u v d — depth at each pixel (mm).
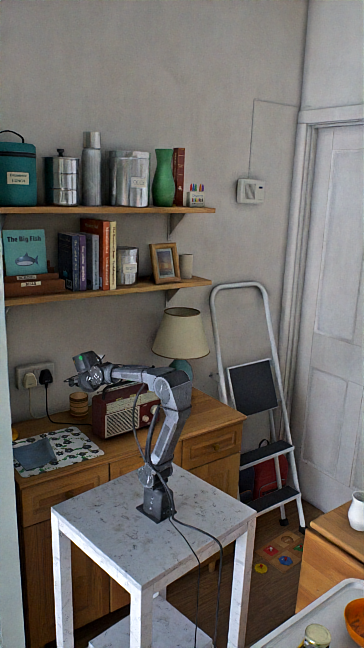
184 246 2297
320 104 2423
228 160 2333
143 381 1383
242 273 2543
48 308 1983
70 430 1940
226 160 2326
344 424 2616
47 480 1631
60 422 1994
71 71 1826
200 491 1573
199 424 2033
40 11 1717
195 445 2010
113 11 1864
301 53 2445
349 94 2290
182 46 2063
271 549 2472
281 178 2553
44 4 1719
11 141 1761
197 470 2042
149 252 2196
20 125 1766
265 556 2440
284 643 1104
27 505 1622
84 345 2113
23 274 1799
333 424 2679
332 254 2556
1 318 1316
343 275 2518
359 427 2548
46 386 1993
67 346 2068
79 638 1965
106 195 1922
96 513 1448
